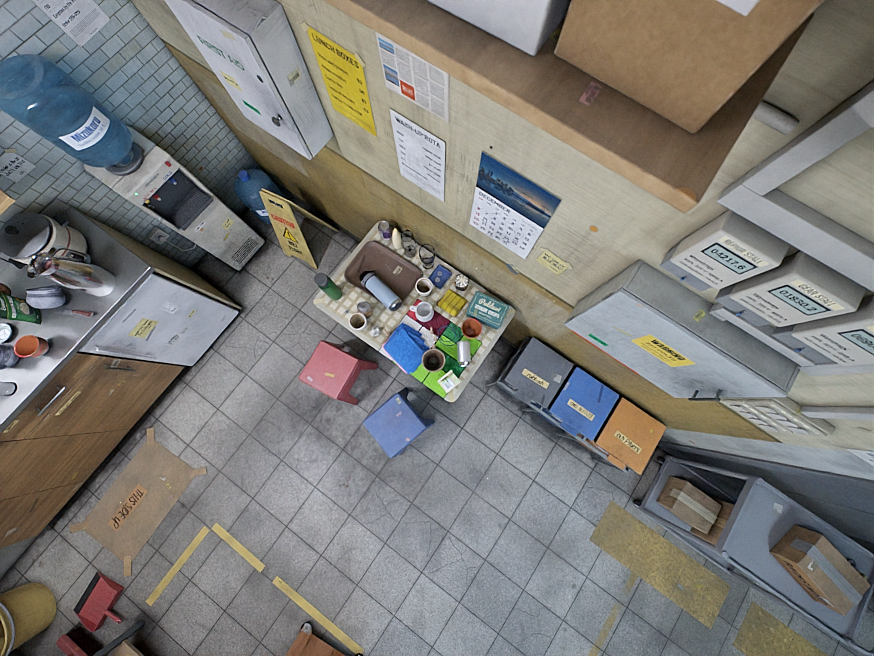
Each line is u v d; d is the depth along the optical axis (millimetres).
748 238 611
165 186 1804
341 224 2455
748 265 636
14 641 1845
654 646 2049
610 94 360
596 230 902
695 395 1057
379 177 1429
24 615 1911
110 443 2119
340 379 1938
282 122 1184
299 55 1034
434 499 2208
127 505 2182
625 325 996
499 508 2200
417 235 1723
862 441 964
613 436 1765
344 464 2248
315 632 2049
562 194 867
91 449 2019
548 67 366
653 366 1106
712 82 303
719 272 692
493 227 1198
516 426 2308
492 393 2352
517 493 2220
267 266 2531
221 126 2094
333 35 888
